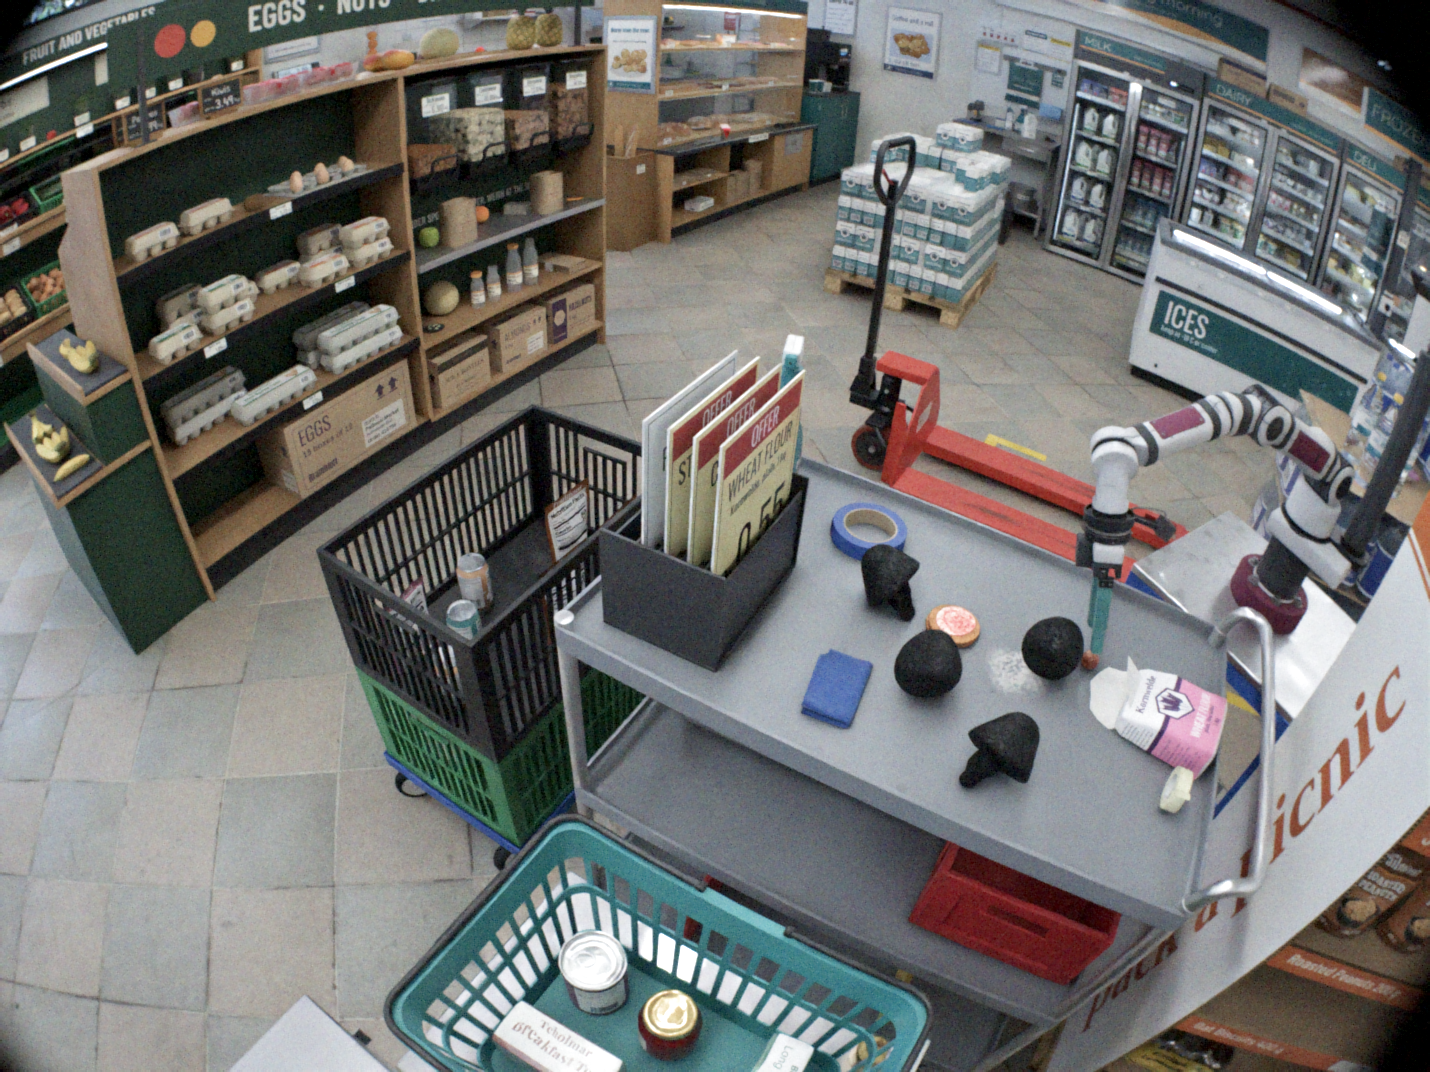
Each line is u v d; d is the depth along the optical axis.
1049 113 5.454
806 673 0.960
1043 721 0.904
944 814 0.779
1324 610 1.126
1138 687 0.901
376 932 1.464
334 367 2.355
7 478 2.732
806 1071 0.778
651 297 4.102
